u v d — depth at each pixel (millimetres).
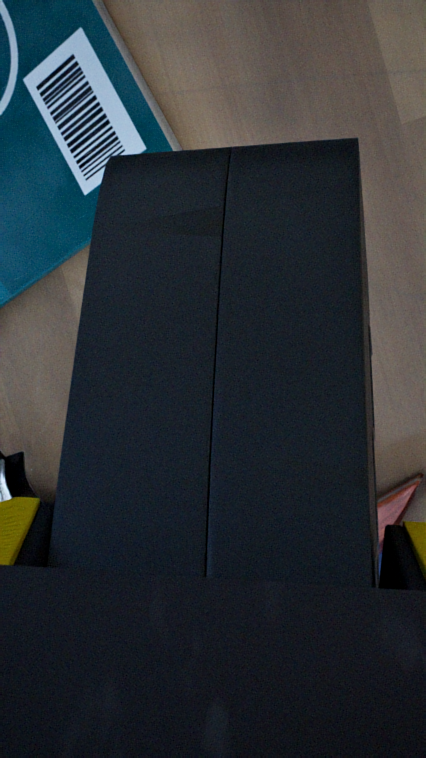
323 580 115
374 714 56
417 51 288
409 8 287
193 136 331
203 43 322
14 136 362
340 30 298
